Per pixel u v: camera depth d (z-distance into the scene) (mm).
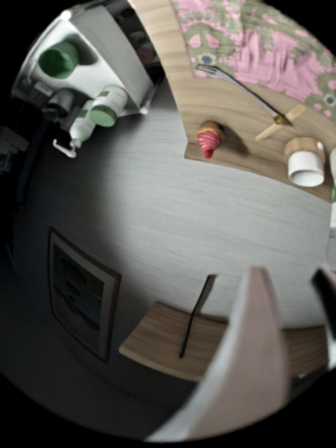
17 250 881
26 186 797
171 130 393
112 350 395
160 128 407
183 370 128
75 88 239
